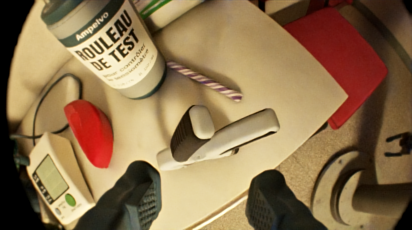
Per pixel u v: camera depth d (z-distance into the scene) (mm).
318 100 276
